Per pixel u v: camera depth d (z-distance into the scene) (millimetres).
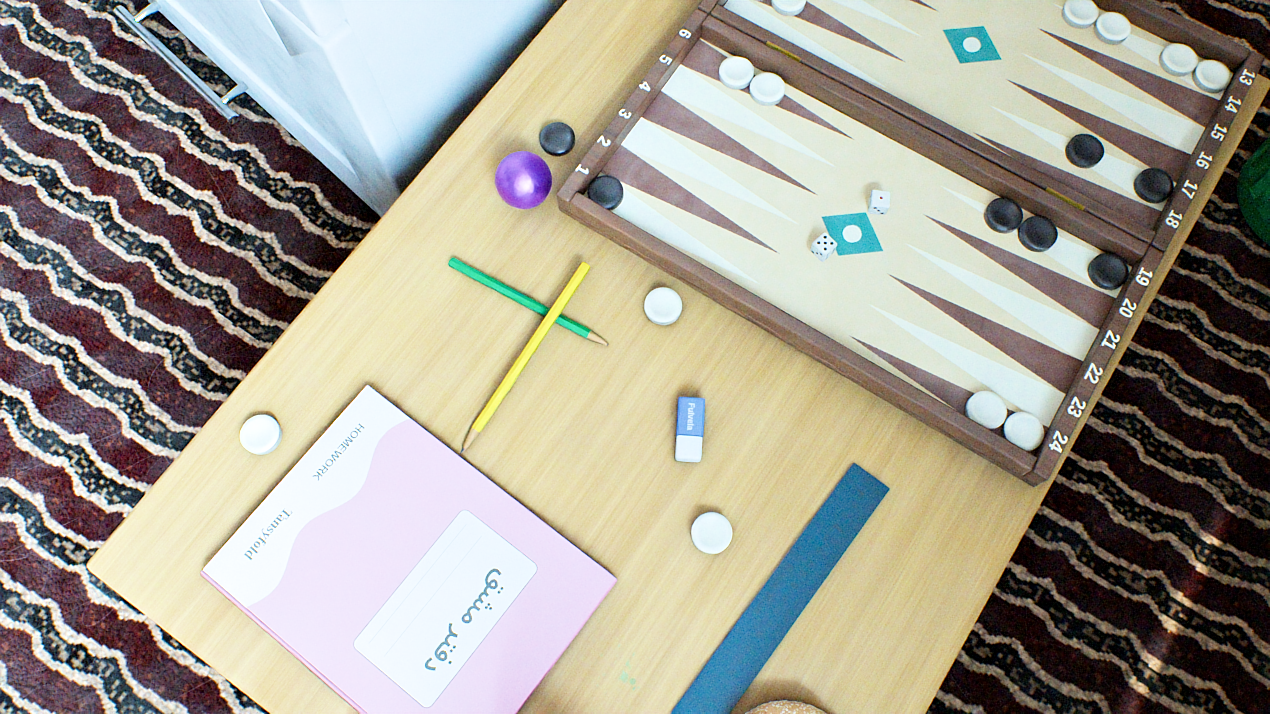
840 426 681
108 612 933
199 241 1060
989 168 718
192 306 1036
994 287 706
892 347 691
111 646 922
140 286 1043
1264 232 1045
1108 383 1005
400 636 627
